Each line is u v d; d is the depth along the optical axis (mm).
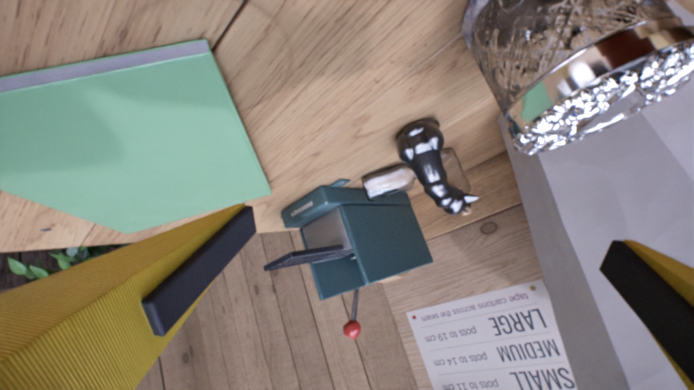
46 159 200
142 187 269
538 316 571
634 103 169
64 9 133
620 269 56
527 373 582
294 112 256
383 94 275
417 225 605
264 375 1117
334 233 457
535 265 574
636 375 262
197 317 1432
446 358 679
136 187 266
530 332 579
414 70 256
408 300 737
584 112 160
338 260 535
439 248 689
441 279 686
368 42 209
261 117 248
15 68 150
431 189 338
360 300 848
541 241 367
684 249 236
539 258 385
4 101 153
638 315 50
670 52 141
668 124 249
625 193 266
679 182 239
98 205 274
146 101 181
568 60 158
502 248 609
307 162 354
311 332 967
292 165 350
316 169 381
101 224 311
